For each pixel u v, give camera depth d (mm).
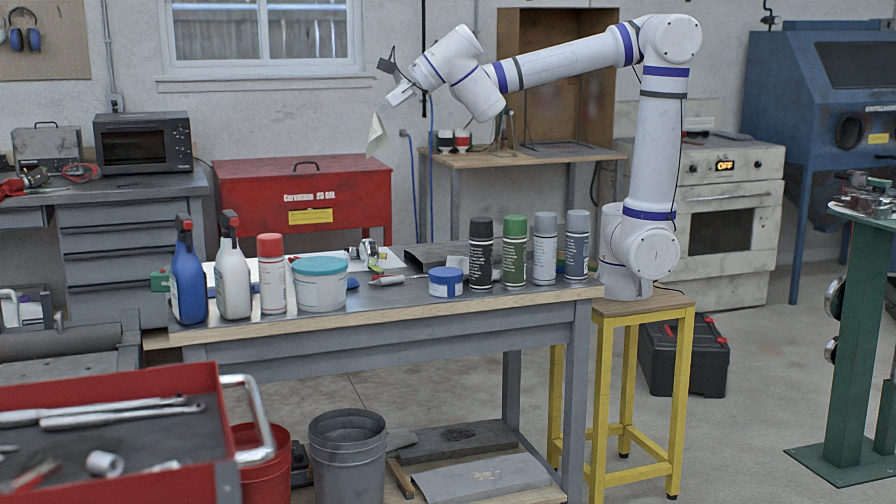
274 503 2283
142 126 3632
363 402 3609
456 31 2280
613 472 3055
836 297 2974
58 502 1275
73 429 1587
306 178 3840
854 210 2783
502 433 2849
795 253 4759
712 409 3547
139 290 3616
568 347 2442
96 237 3503
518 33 4290
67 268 3498
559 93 4764
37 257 4108
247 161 4152
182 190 3515
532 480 2567
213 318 2094
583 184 4984
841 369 3008
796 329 4458
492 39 4570
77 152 3717
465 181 4734
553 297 2326
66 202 3381
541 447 3232
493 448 2788
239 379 1701
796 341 4292
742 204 4493
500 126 4324
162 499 1328
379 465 2375
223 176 3760
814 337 4346
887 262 2872
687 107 4904
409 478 2632
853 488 2953
